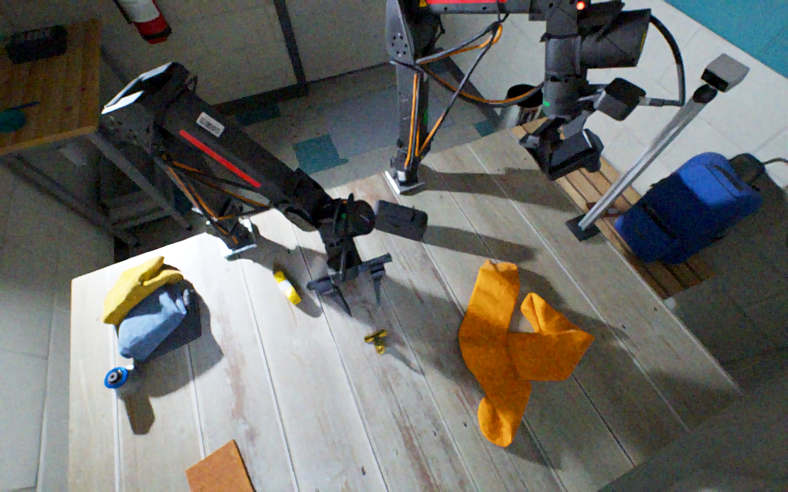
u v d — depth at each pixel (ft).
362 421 2.027
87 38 4.878
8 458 3.062
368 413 2.048
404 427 2.010
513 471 1.901
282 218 2.752
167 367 2.184
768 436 2.125
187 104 1.431
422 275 2.497
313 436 1.989
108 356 2.220
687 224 3.626
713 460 2.150
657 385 2.118
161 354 2.191
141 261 2.564
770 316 3.776
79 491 1.864
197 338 2.275
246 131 7.471
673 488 2.054
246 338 2.274
